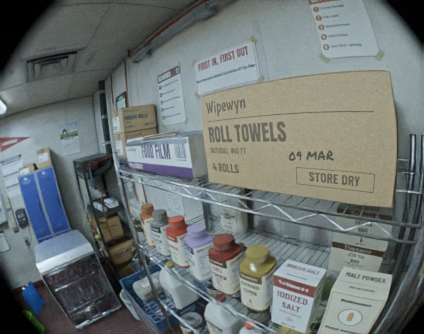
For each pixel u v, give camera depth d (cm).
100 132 276.9
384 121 23.8
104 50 137.7
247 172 45.6
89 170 218.1
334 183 32.5
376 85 23.2
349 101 27.2
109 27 102.5
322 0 53.7
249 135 42.6
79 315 165.2
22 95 147.7
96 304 186.7
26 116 207.3
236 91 42.0
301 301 41.1
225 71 97.7
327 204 79.1
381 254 50.1
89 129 287.2
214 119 48.5
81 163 201.0
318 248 80.0
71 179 273.4
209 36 98.4
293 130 35.5
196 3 96.9
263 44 79.7
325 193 34.0
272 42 76.5
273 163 40.3
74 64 144.2
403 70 43.7
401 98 47.9
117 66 188.3
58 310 183.1
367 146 26.9
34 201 200.9
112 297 204.4
